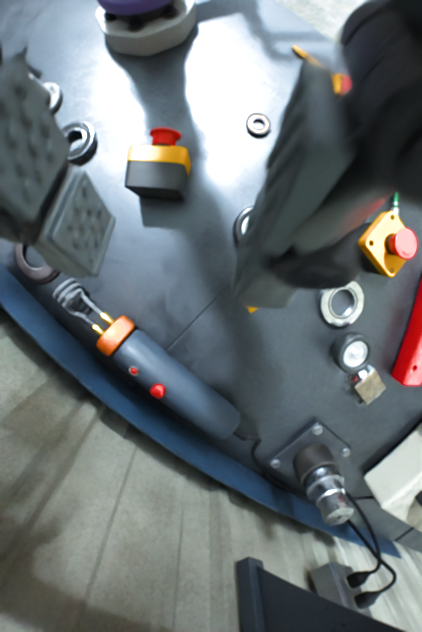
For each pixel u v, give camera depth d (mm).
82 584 136
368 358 335
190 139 315
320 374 386
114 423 358
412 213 335
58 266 53
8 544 117
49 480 195
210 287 357
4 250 340
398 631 86
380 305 365
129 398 357
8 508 143
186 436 381
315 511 434
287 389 390
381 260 301
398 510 340
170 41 264
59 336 340
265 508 424
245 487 366
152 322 366
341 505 278
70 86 289
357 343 337
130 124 308
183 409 332
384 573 421
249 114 307
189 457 342
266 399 393
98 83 290
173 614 154
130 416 327
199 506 329
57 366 353
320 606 143
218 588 203
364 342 330
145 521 249
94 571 155
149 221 338
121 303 360
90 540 181
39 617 93
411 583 433
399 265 302
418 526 364
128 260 348
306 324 369
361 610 204
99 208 55
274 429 406
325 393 393
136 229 339
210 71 291
